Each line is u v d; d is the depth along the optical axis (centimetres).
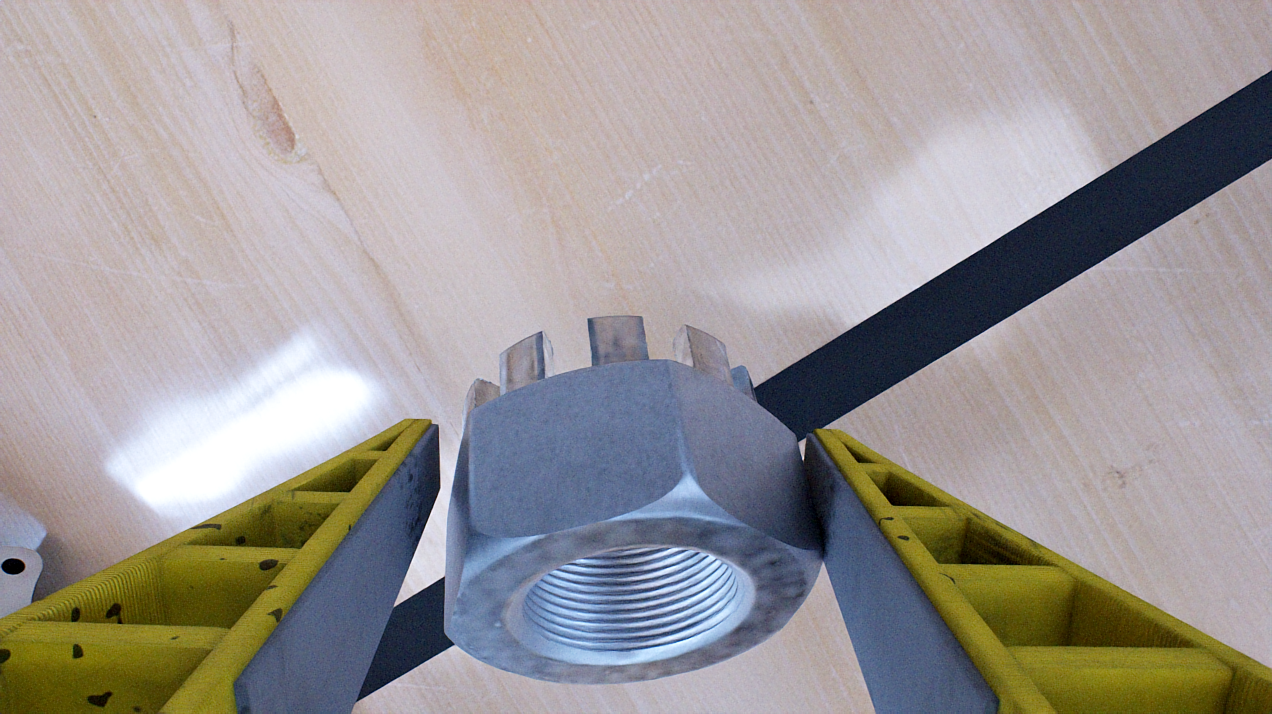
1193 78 17.9
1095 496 19.0
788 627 20.2
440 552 21.1
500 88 19.8
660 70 19.3
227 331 21.3
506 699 21.3
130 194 21.2
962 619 7.7
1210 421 18.5
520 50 19.6
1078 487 19.0
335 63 20.2
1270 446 18.4
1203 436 18.6
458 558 11.8
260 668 6.9
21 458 22.4
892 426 19.4
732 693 20.5
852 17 18.6
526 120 19.8
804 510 12.3
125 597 8.1
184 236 21.1
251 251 21.0
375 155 20.3
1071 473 19.0
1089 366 18.7
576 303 20.0
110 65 20.9
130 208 21.3
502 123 19.8
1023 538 9.5
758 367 19.7
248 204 20.8
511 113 19.8
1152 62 17.9
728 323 19.6
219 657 6.7
